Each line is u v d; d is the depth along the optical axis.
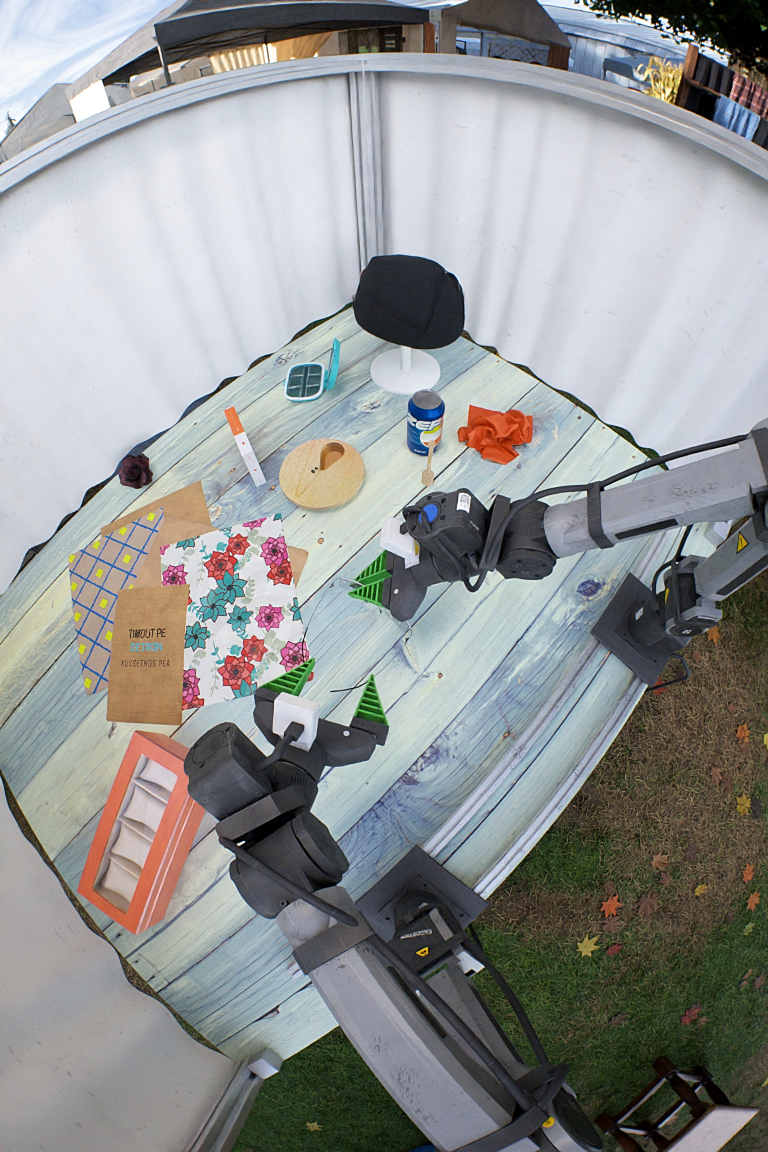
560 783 0.549
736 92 0.926
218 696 0.612
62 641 0.649
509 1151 0.078
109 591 0.681
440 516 0.433
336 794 0.559
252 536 0.711
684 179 0.329
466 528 0.416
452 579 0.507
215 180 0.492
